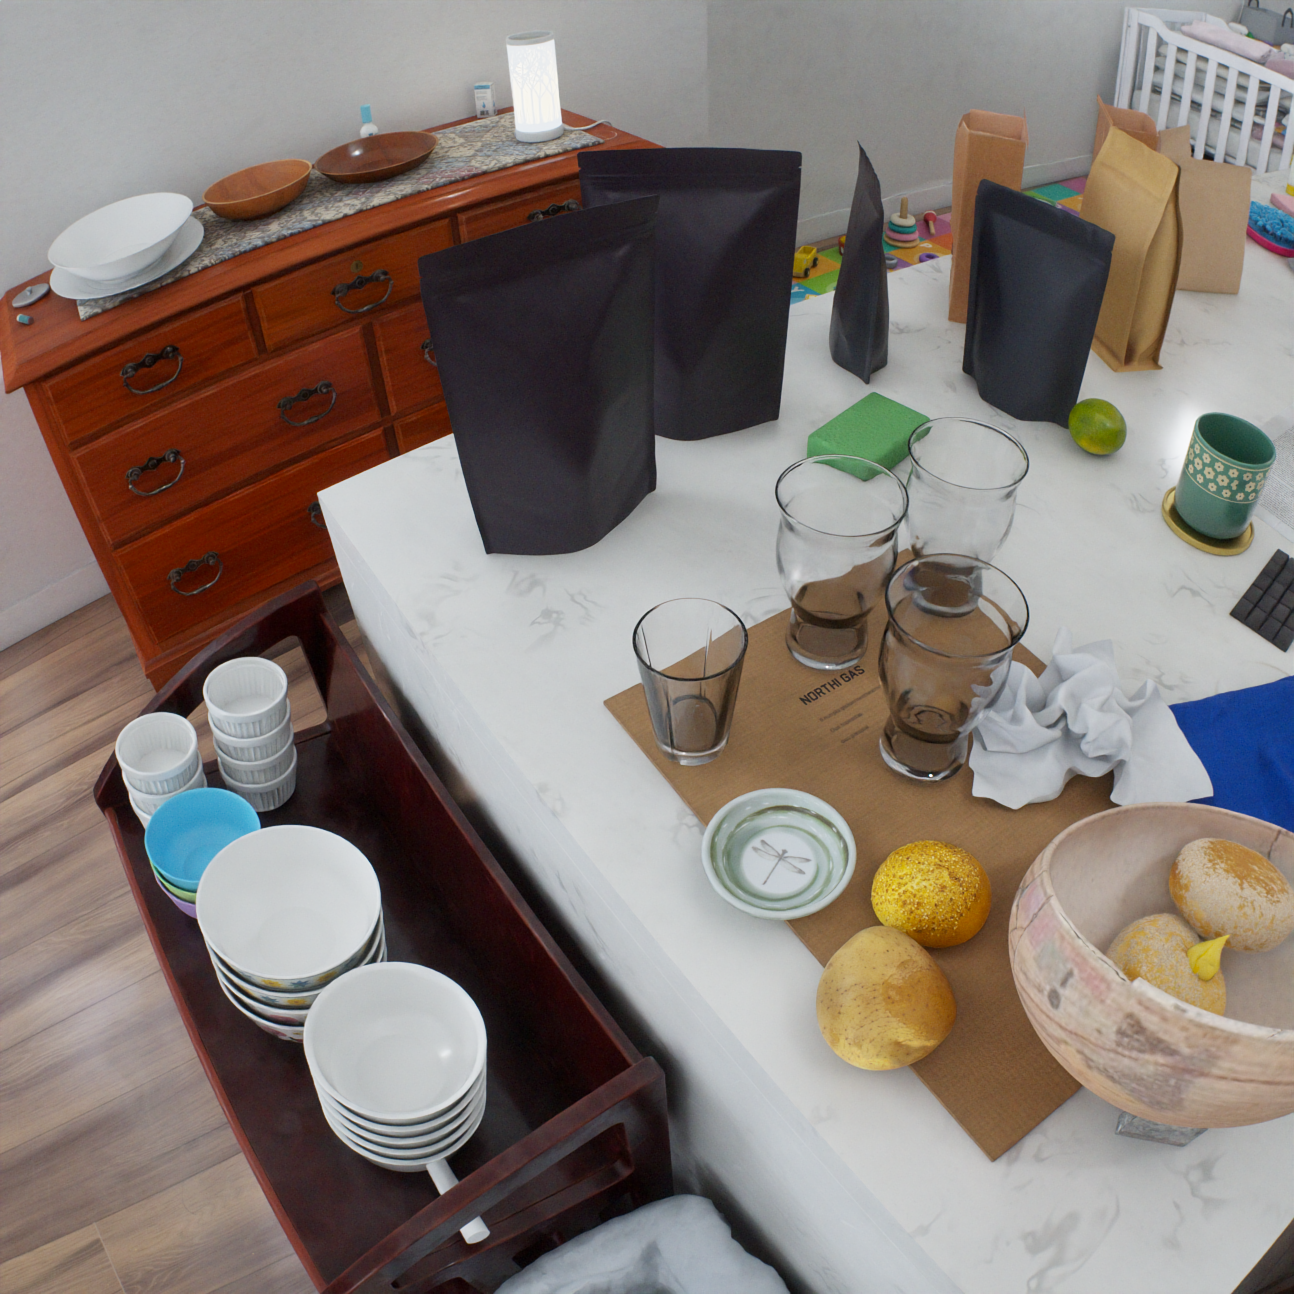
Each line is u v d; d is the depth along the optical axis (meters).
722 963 0.613
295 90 1.819
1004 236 0.920
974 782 0.678
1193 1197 0.476
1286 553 0.845
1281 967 0.536
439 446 0.995
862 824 0.674
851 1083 0.554
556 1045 0.851
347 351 1.796
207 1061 0.834
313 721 1.967
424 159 1.787
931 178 3.514
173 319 1.554
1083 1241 0.469
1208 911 0.517
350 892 0.872
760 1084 0.584
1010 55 3.318
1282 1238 1.154
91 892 1.688
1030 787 0.686
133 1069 1.449
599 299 0.754
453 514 0.919
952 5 3.014
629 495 0.900
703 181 0.827
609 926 0.715
